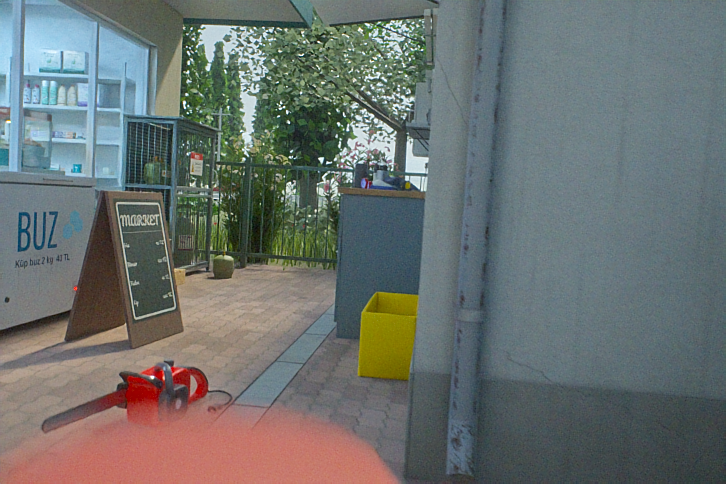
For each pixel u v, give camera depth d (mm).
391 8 5210
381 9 5219
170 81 6668
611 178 1870
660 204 1859
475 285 1832
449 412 1896
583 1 1852
